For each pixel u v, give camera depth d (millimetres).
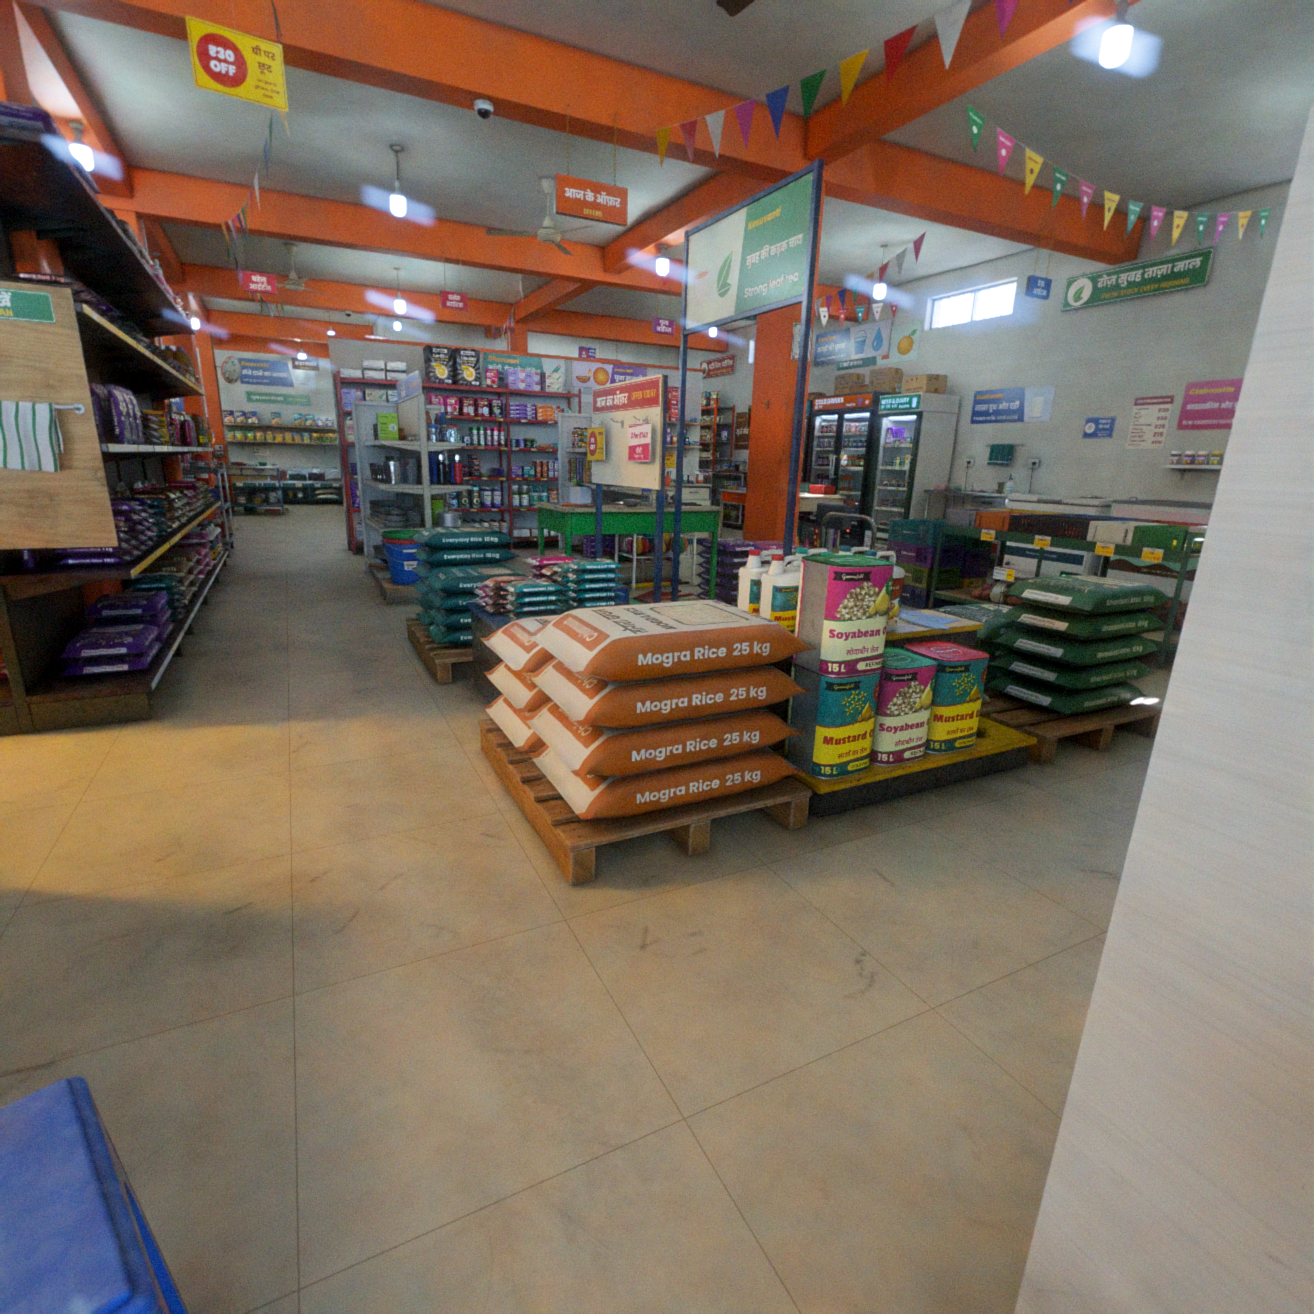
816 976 1557
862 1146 1171
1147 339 6424
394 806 2256
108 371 4482
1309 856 541
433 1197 1072
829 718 2204
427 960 1573
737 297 3177
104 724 2854
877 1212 1068
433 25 3624
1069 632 2746
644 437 2842
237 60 2539
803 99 3308
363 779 2436
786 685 2047
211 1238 1008
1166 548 4011
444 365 7702
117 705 2855
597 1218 1049
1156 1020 657
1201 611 590
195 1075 1269
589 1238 1021
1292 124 4584
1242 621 565
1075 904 1842
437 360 7663
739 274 3146
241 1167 1109
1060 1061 1350
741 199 5475
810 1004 1476
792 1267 992
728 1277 977
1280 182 5479
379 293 9782
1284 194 5465
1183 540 3931
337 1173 1104
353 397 7446
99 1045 1327
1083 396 6986
